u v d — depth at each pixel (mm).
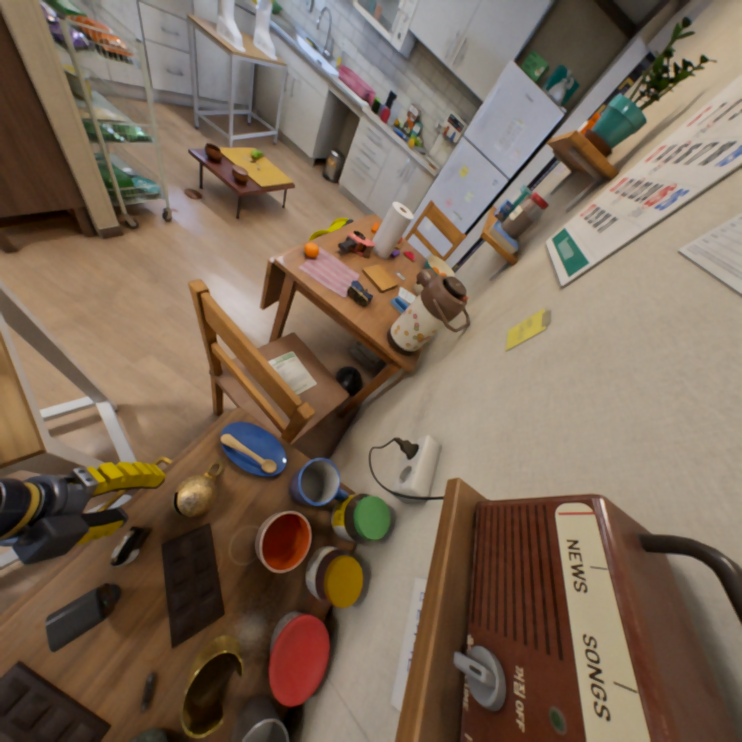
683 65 532
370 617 341
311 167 3110
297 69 2528
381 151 2662
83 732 261
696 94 563
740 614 102
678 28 516
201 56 2227
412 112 2685
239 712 319
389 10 2355
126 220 1418
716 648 129
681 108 579
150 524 363
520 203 1068
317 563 385
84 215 1237
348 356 1796
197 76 2299
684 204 363
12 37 790
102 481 215
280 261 889
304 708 332
